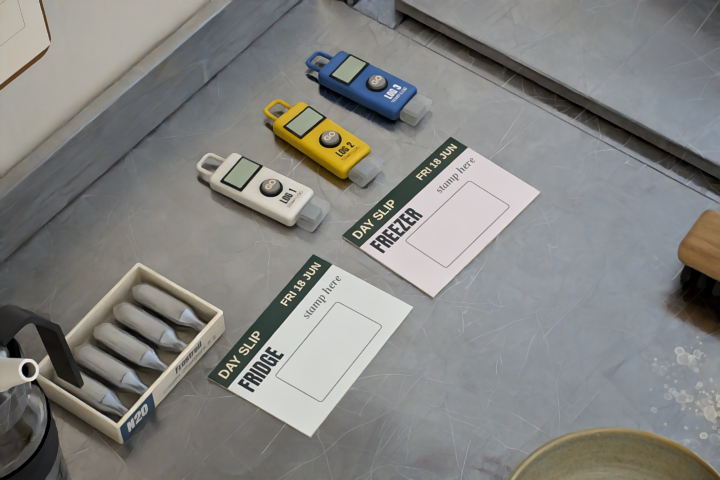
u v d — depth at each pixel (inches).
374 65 48.87
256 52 49.30
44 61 42.74
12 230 43.94
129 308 42.30
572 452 37.84
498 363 42.03
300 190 45.13
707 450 40.30
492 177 45.90
